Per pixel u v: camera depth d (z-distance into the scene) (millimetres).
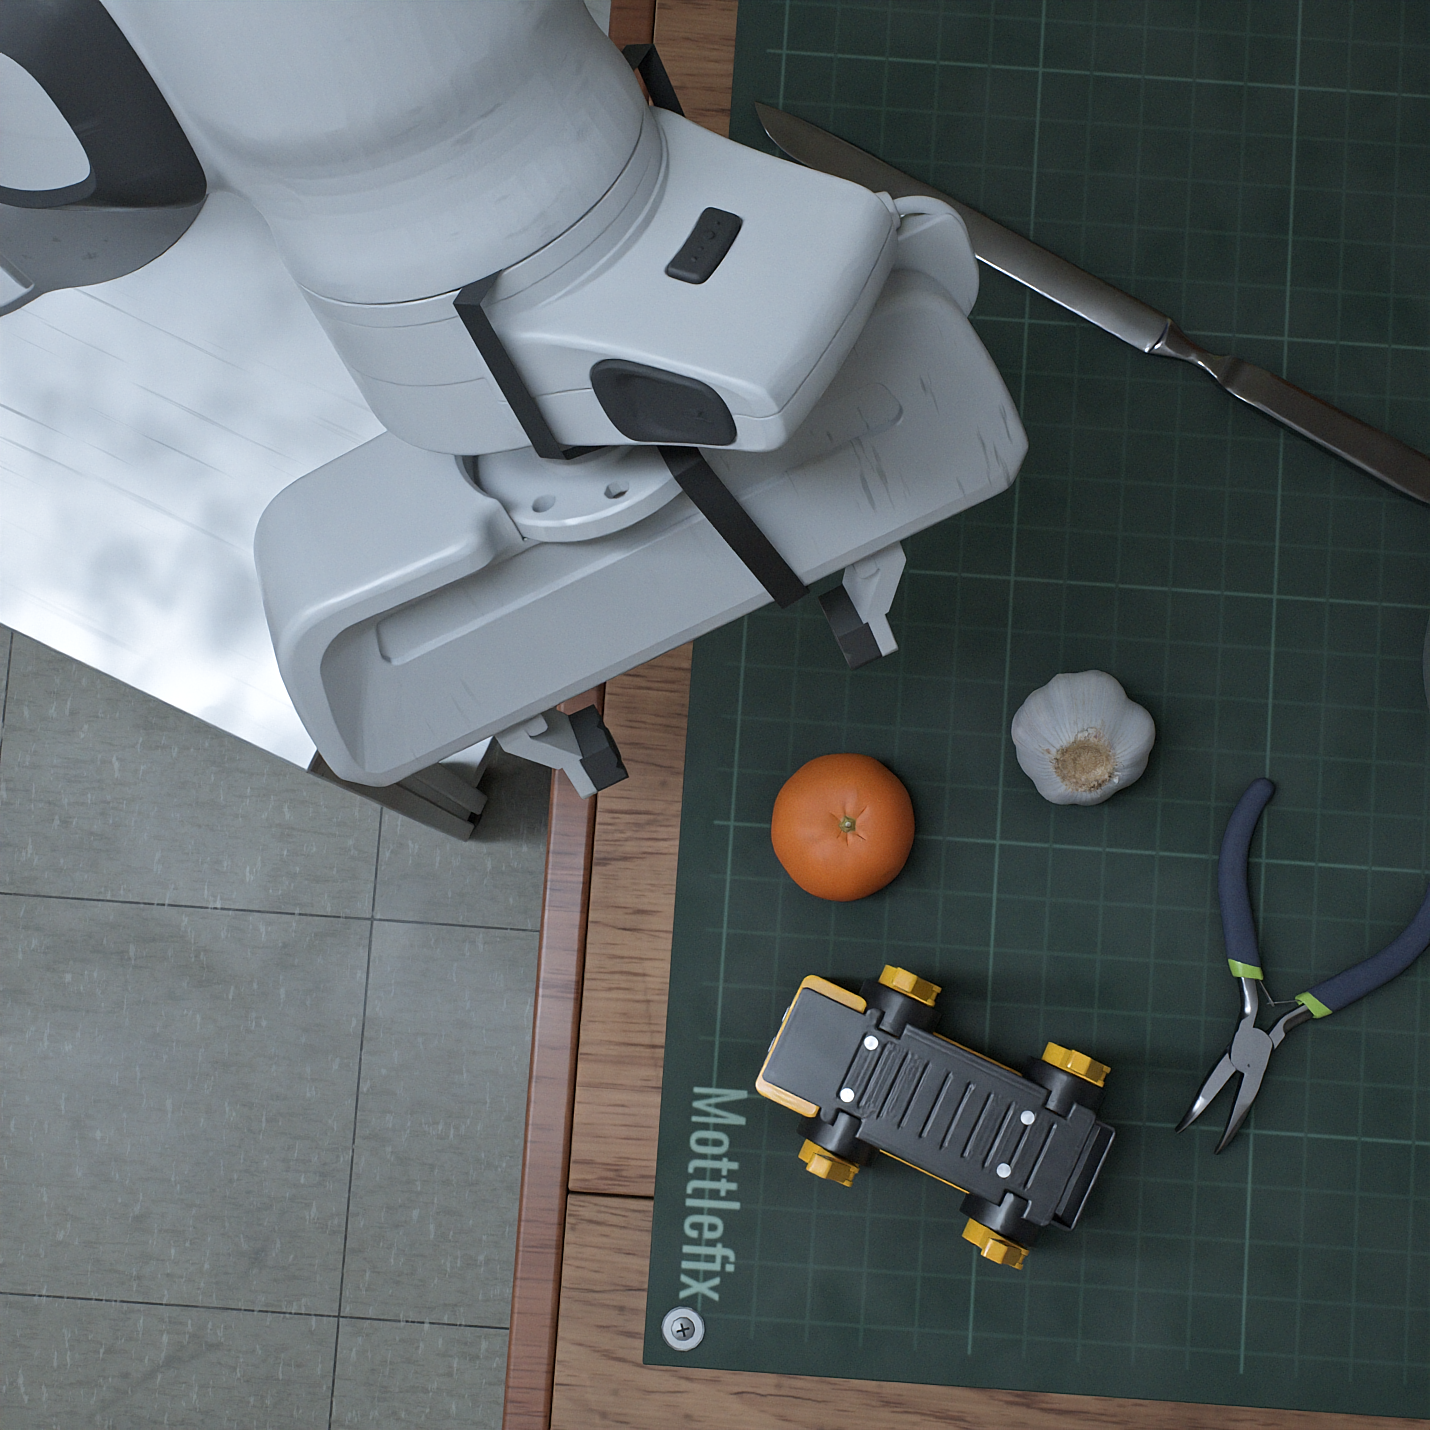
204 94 434
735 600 574
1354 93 858
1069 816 828
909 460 559
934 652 834
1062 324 848
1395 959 814
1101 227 852
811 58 858
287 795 1741
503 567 548
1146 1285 811
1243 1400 807
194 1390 1694
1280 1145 816
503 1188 1711
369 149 434
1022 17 860
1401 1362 809
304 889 1734
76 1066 1719
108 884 1733
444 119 433
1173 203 853
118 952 1728
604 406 472
